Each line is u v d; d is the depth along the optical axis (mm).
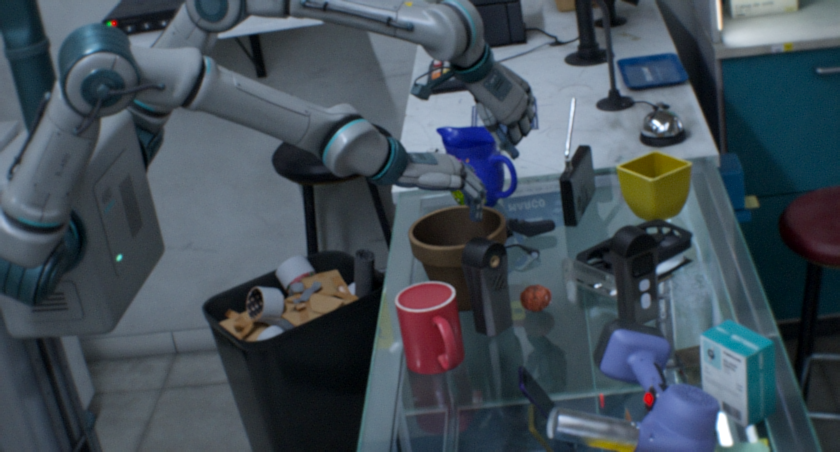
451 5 1810
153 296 3820
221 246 3738
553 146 2398
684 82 2602
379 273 3052
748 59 3049
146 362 3861
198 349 3881
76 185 1588
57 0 3444
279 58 3488
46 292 1637
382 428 1661
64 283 1751
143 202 1923
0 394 1908
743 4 3204
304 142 1654
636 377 1612
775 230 3235
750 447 1479
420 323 1714
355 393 3036
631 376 1611
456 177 1759
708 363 1547
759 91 3082
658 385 1513
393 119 3547
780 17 3182
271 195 3661
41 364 1962
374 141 1698
